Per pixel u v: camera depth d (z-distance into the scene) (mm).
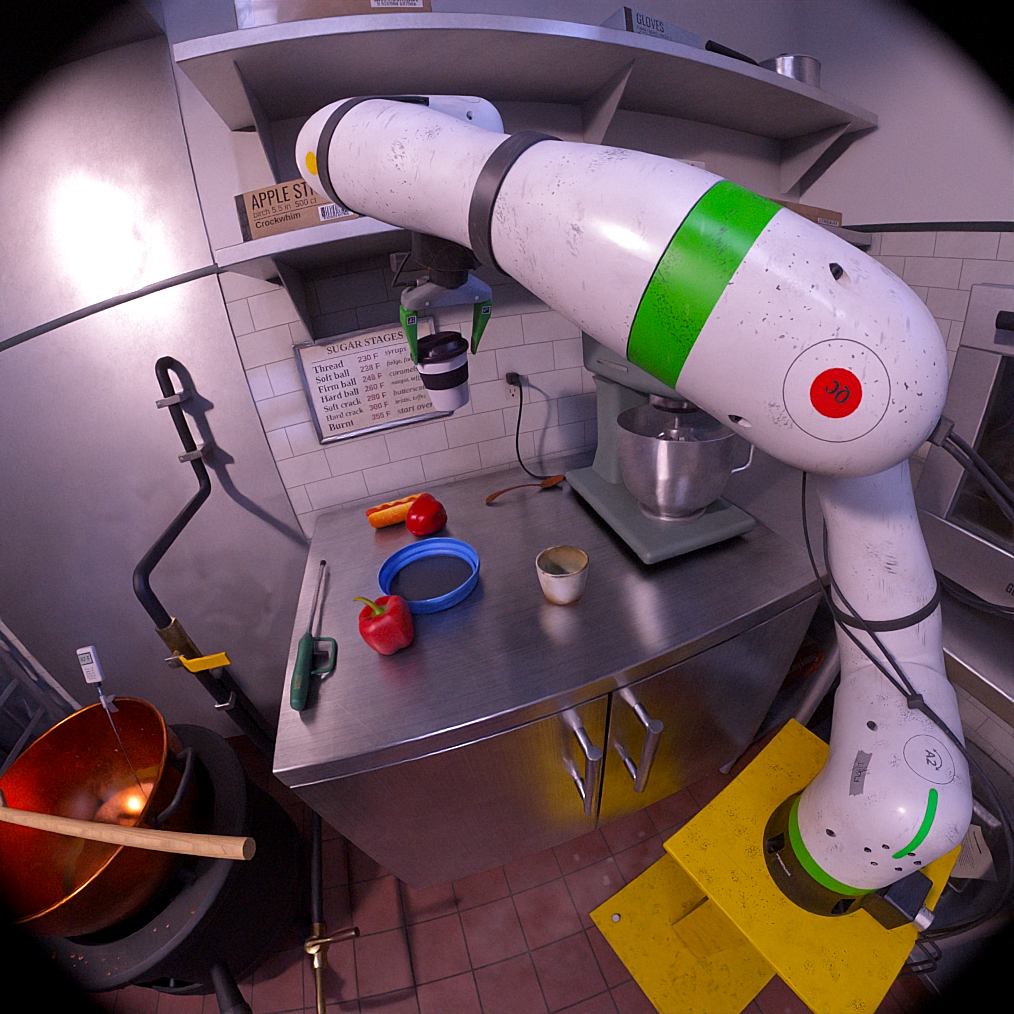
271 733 775
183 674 1062
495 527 841
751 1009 550
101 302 609
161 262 624
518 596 650
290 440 890
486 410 1011
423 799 516
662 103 700
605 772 647
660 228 165
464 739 469
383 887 901
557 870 921
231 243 662
